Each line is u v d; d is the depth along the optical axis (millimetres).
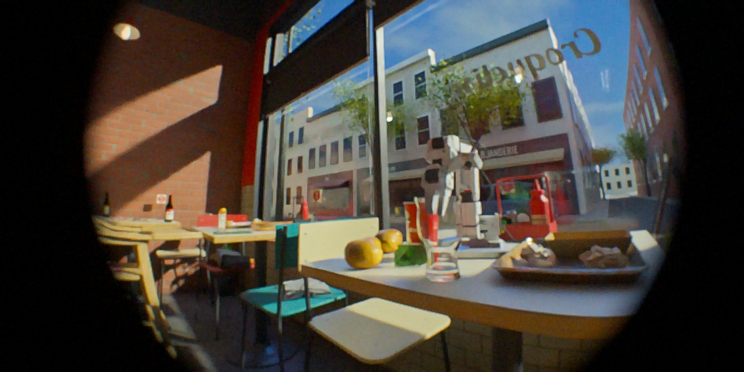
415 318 906
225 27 3133
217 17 3071
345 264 587
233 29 3210
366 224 1209
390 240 695
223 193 2817
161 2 2581
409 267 541
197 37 2858
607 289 303
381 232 725
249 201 2757
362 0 1924
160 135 2448
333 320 904
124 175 2144
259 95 2994
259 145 2833
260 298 1118
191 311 1878
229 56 3123
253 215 2647
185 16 2780
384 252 700
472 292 366
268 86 3031
